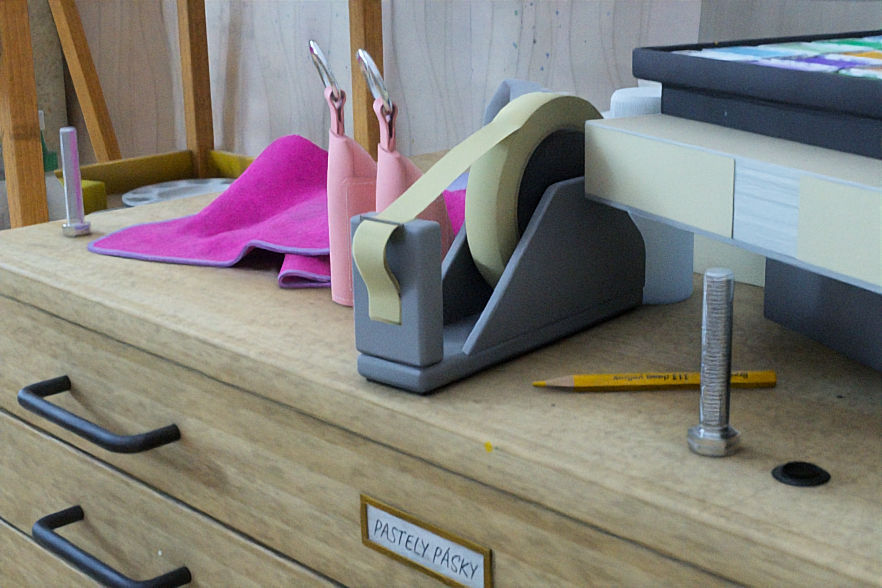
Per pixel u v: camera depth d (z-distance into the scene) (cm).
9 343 89.9
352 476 65.1
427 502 61.3
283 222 85.6
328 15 176.0
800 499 50.4
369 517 64.6
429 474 60.8
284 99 186.2
